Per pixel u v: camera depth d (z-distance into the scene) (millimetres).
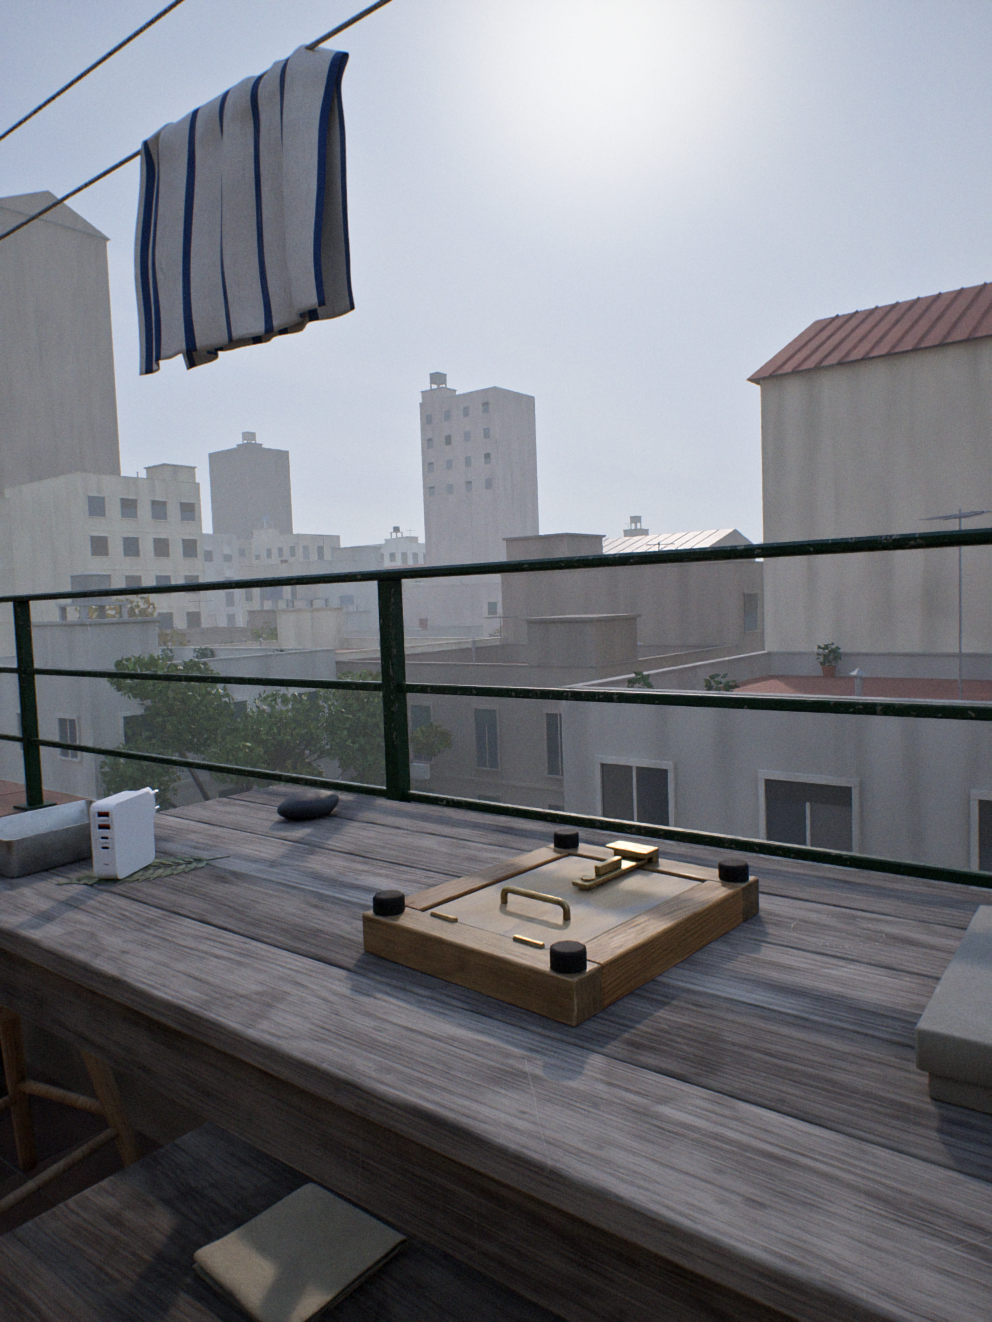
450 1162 477
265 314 1078
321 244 1027
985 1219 368
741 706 1024
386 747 1373
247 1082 586
